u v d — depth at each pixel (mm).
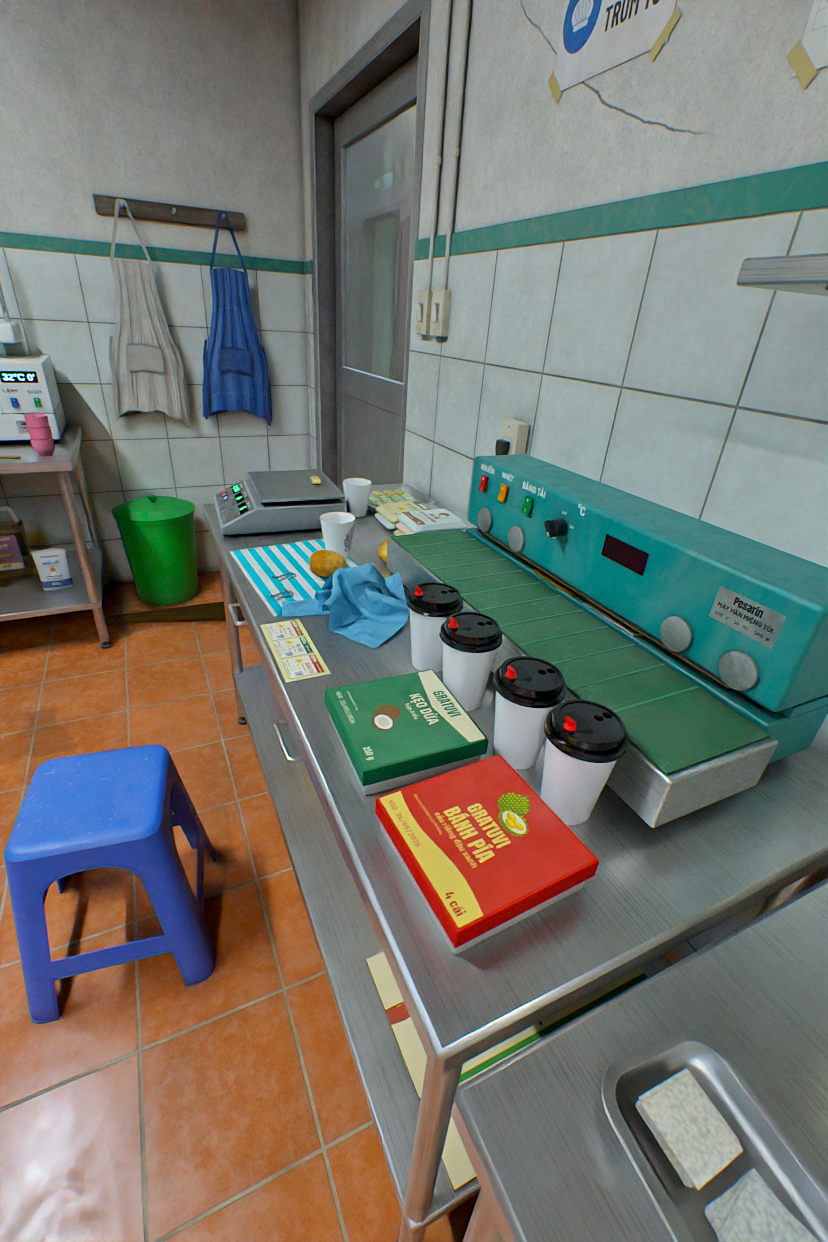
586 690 737
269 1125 1033
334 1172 981
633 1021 478
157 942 1165
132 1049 1126
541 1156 397
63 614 2647
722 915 590
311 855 1289
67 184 2178
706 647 747
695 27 831
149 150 2231
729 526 903
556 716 623
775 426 812
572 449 1201
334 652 970
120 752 1240
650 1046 444
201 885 1307
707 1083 440
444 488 1748
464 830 587
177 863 1145
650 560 808
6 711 2012
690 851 638
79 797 1123
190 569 2785
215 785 1757
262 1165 984
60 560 2338
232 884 1459
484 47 1259
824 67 697
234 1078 1093
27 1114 1028
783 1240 360
